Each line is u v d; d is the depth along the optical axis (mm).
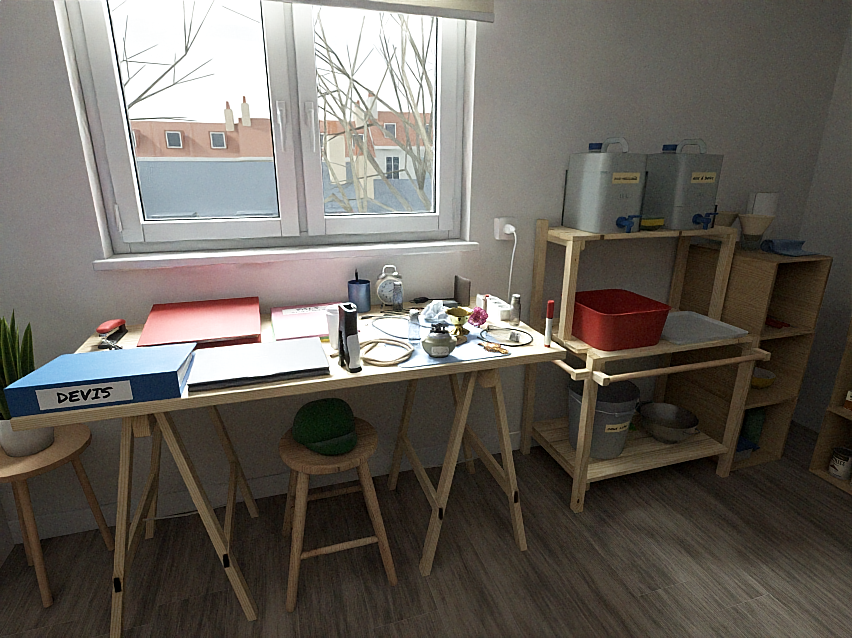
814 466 2053
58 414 1014
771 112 2105
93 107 1444
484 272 1906
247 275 1636
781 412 2115
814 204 2293
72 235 1450
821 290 1917
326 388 1181
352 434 1459
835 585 1511
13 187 1373
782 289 2063
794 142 2193
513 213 1870
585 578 1531
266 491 1883
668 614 1411
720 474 2027
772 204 1979
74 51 1394
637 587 1500
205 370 1167
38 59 1309
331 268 1716
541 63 1733
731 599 1461
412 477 2012
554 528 1738
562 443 2006
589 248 2022
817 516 1805
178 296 1589
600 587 1499
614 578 1532
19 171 1366
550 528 1738
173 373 1065
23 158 1361
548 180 1875
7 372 1298
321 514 1799
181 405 1086
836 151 2186
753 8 1930
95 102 1442
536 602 1447
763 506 1855
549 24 1701
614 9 1757
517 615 1405
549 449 2015
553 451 1986
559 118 1814
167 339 1346
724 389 2044
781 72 2060
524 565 1579
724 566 1580
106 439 1651
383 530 1467
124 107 1478
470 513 1809
